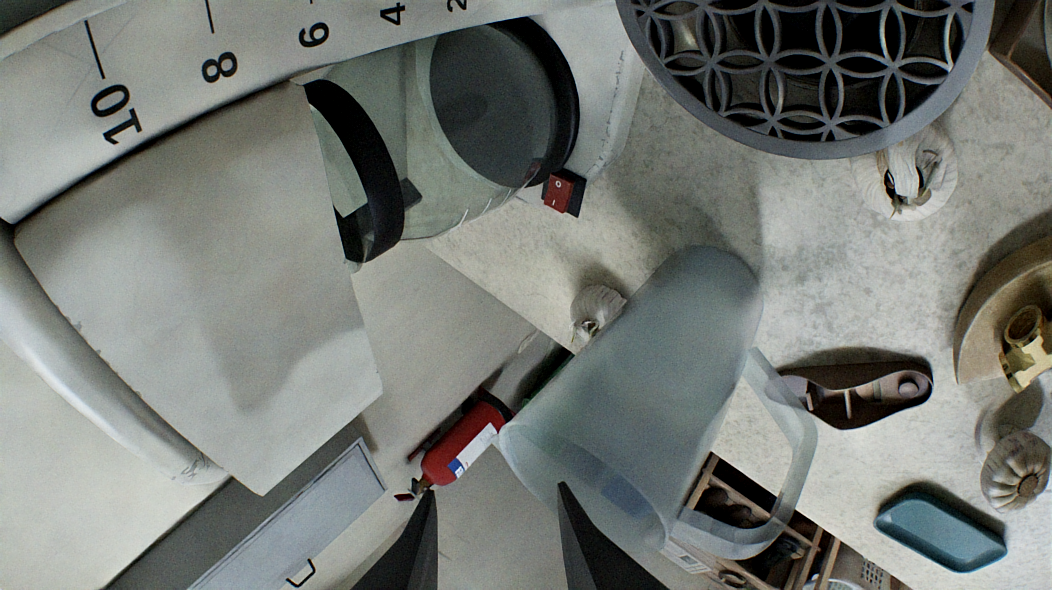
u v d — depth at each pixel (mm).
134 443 92
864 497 304
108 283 71
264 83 86
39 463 269
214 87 73
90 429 323
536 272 440
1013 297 139
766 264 272
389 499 1327
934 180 141
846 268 232
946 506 234
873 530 312
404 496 1123
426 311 833
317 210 114
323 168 108
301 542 704
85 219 62
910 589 1322
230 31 68
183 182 78
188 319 94
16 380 229
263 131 89
